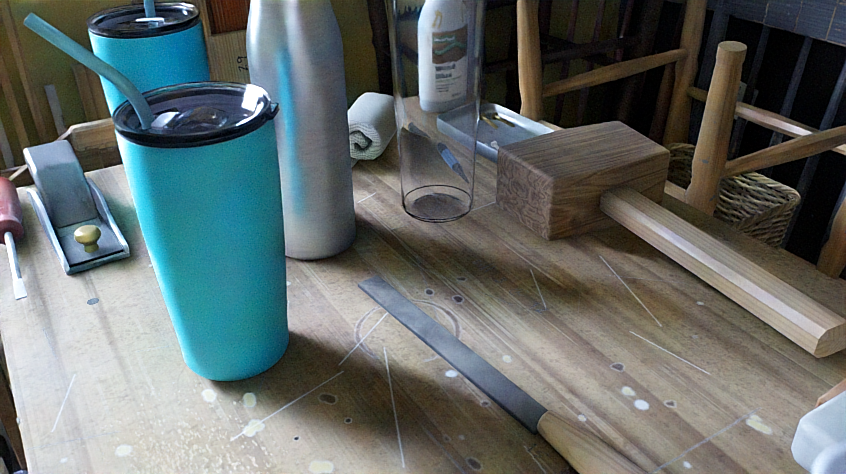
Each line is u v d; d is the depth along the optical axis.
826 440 0.402
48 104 1.231
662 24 1.594
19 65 1.115
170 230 0.419
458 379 0.489
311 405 0.470
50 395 0.481
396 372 0.496
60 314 0.556
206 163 0.398
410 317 0.538
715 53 1.262
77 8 1.192
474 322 0.541
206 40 1.239
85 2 1.195
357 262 0.612
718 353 0.509
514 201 0.662
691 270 0.552
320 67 0.537
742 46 0.735
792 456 0.430
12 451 1.445
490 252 0.623
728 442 0.439
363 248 0.631
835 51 1.289
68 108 1.250
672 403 0.467
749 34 1.422
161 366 0.504
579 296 0.568
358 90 1.526
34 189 0.733
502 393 0.466
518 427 0.452
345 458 0.432
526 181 0.637
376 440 0.444
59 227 0.643
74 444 0.444
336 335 0.530
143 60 0.578
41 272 0.605
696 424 0.452
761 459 0.428
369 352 0.514
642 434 0.446
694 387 0.480
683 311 0.550
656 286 0.578
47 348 0.522
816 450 0.406
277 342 0.492
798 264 0.602
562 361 0.503
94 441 0.446
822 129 1.145
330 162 0.576
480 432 0.449
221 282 0.439
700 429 0.449
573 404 0.468
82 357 0.513
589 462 0.403
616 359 0.504
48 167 0.656
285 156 0.566
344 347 0.519
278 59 0.527
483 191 0.718
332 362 0.505
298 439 0.445
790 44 1.356
